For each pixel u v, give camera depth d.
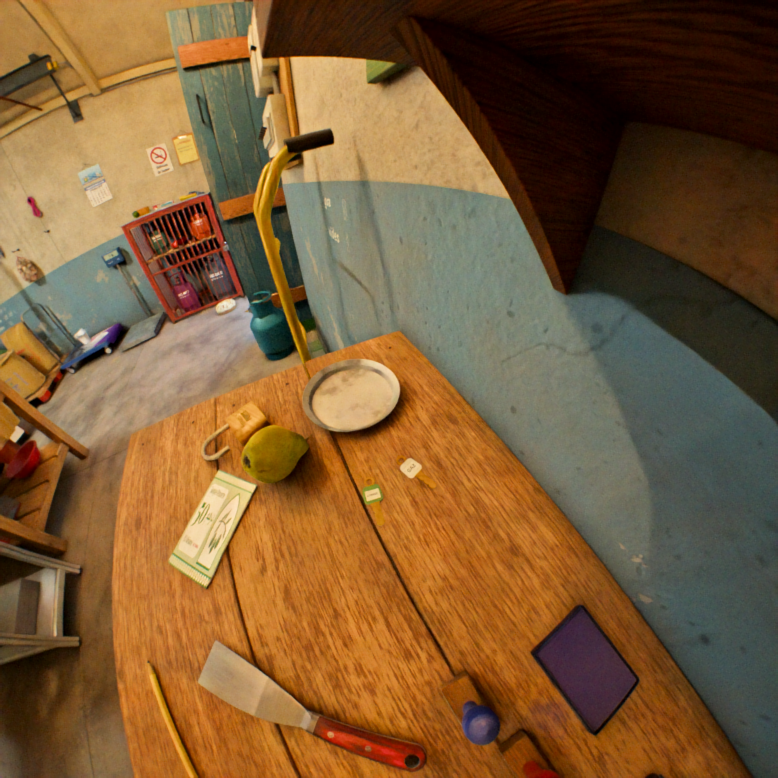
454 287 0.306
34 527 0.604
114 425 1.306
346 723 0.134
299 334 0.597
